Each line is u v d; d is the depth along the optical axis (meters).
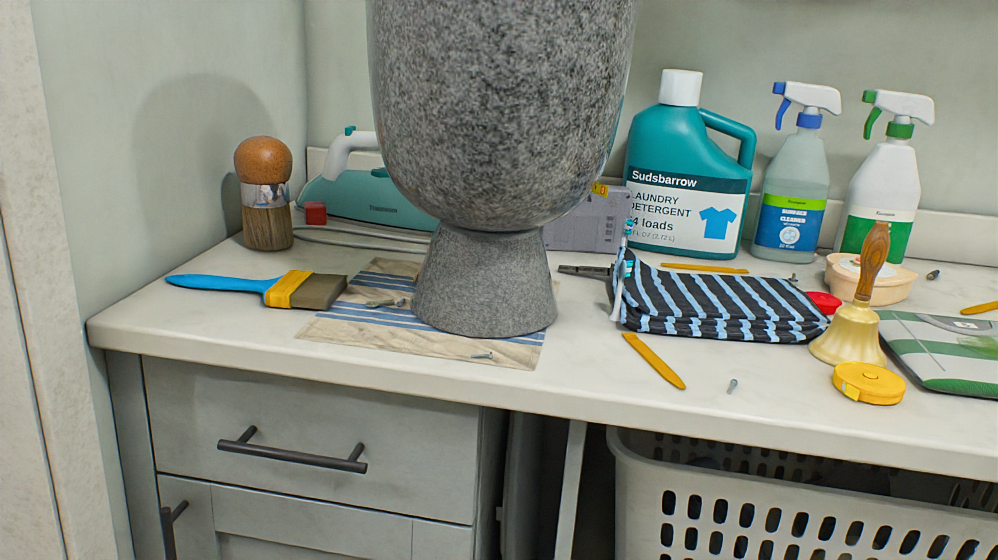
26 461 0.771
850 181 1.086
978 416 0.723
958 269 1.147
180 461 0.874
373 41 0.720
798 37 1.116
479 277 0.803
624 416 0.719
